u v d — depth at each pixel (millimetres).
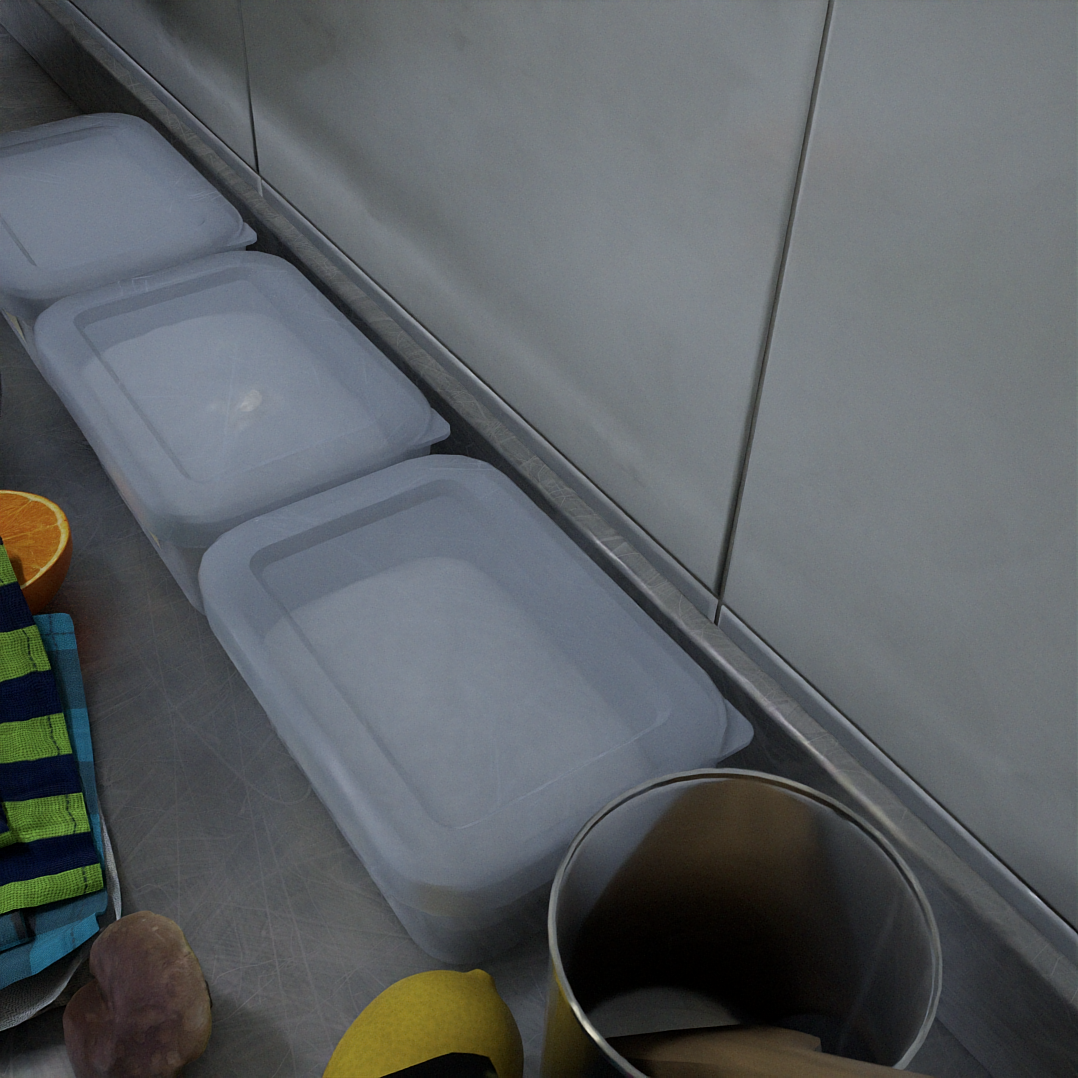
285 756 472
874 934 318
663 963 380
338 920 422
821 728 414
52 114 883
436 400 554
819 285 364
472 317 554
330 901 428
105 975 370
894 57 311
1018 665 351
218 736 478
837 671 423
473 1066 319
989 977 370
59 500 576
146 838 443
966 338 325
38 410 626
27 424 617
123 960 364
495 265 520
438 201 541
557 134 448
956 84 299
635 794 314
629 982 382
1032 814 368
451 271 555
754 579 445
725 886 351
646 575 466
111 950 370
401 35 516
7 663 474
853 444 376
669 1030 383
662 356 443
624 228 434
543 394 525
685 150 392
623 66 403
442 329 583
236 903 426
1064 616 331
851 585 401
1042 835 368
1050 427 313
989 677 363
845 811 311
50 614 489
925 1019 271
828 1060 227
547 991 305
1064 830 359
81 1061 365
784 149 356
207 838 444
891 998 311
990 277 311
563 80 433
